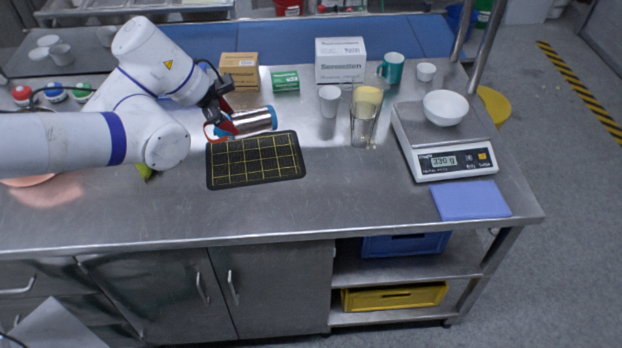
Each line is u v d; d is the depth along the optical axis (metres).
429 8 1.979
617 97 2.934
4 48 2.878
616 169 2.473
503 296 1.942
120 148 0.714
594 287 1.967
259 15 3.763
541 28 3.578
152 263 1.187
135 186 1.228
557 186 2.388
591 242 2.134
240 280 1.298
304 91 1.529
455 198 1.175
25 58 1.761
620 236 2.157
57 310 1.131
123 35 0.827
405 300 1.659
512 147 2.604
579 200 2.318
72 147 0.653
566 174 2.449
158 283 1.274
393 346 1.793
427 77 1.547
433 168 1.214
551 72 3.141
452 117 1.208
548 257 2.078
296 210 1.165
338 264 1.472
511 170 1.260
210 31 1.902
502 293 1.952
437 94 1.302
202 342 1.810
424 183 1.228
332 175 1.252
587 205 2.294
